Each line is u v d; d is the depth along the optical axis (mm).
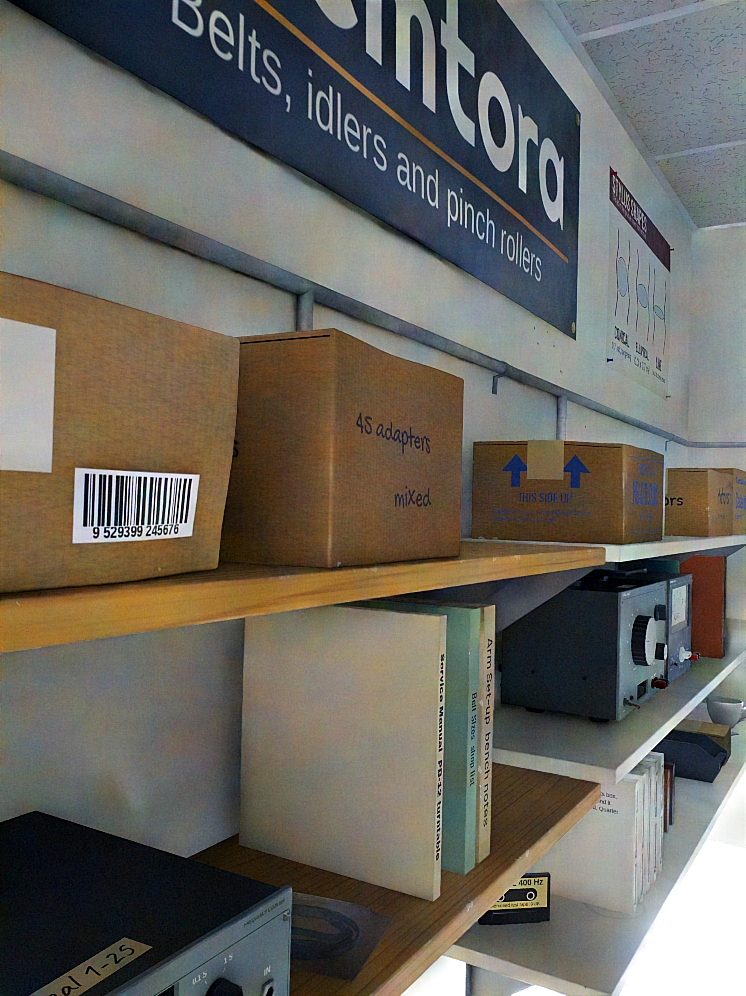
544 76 1487
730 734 1983
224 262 753
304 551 495
